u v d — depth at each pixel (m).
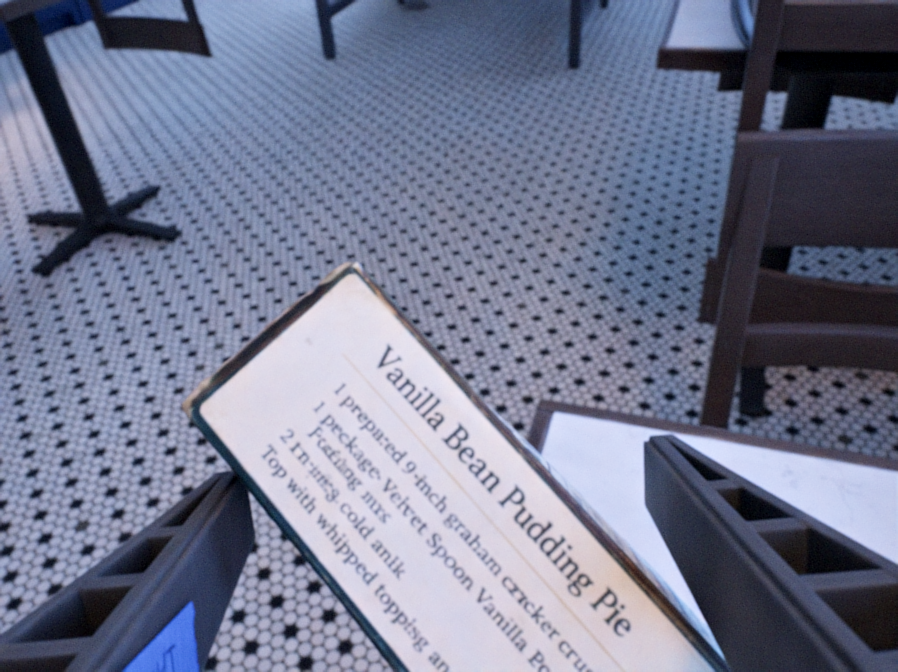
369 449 0.101
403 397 0.102
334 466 0.101
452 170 2.472
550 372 1.626
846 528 0.381
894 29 0.847
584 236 2.083
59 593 0.082
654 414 1.505
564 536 0.097
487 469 0.099
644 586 0.095
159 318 1.873
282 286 1.961
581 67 3.228
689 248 2.002
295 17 4.163
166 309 1.904
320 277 1.986
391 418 0.101
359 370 0.103
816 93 1.293
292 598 1.212
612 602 0.095
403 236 2.138
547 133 2.675
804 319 1.025
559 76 3.151
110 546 1.316
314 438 0.102
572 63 3.198
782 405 1.506
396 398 0.102
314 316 0.105
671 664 0.093
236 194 2.414
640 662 0.094
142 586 0.082
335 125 2.846
